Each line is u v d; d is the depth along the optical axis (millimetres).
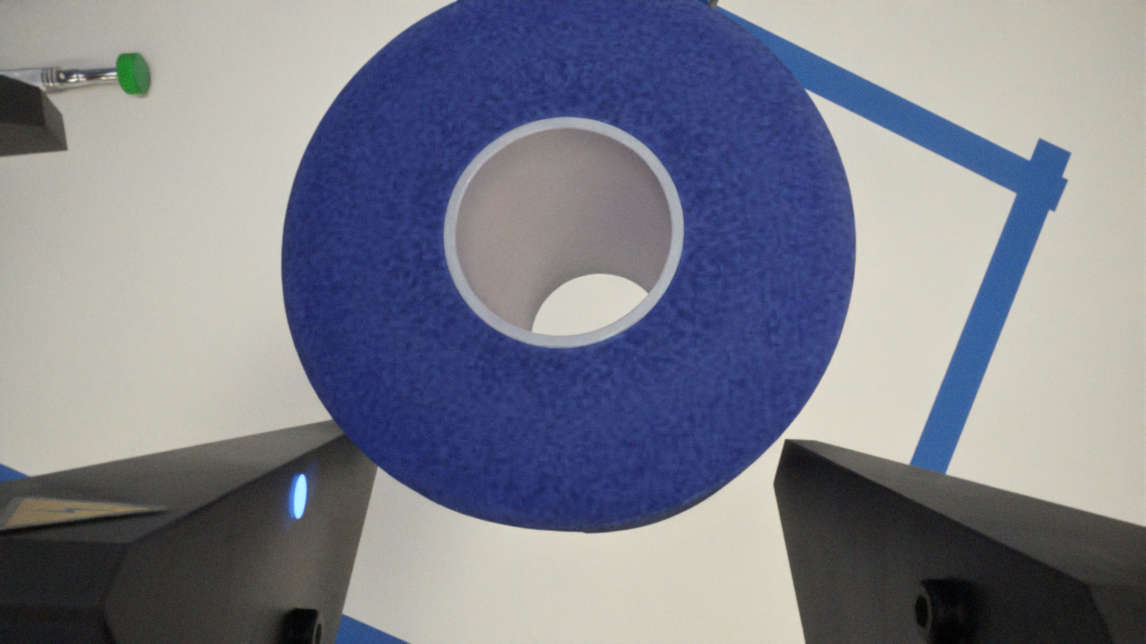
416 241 117
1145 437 515
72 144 482
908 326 509
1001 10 527
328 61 496
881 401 505
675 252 114
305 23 496
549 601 483
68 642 62
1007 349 513
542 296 183
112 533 68
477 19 124
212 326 481
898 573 104
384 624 476
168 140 486
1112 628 66
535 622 482
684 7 123
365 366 115
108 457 472
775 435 111
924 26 523
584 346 113
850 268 115
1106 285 520
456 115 121
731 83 119
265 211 487
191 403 477
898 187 515
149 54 488
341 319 116
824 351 112
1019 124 523
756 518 495
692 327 113
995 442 508
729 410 111
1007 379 511
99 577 63
